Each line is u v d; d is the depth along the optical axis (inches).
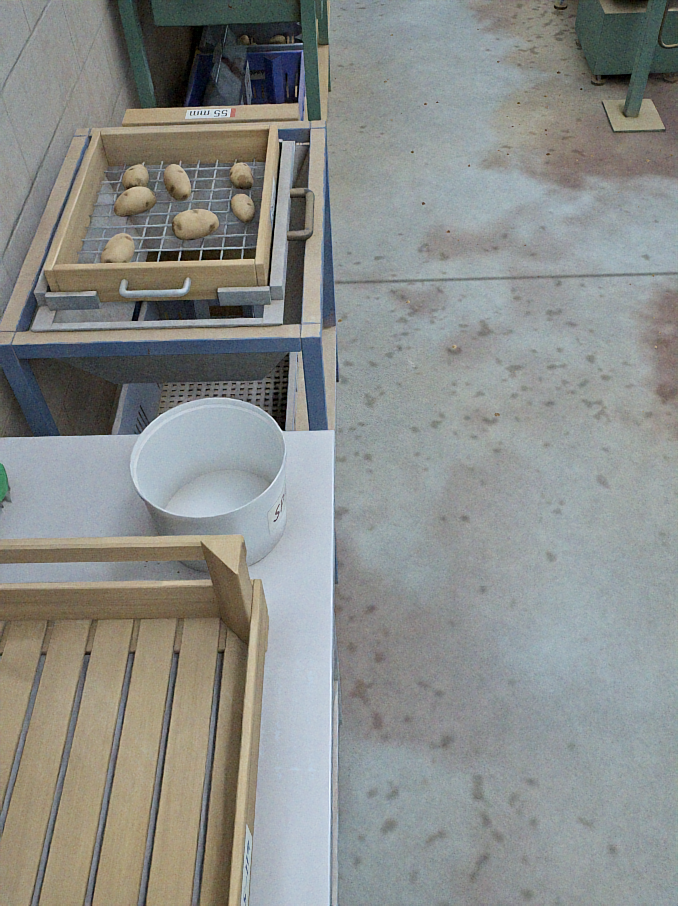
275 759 34.55
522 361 99.28
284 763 34.43
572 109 135.86
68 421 77.02
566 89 140.08
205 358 62.68
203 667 36.61
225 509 42.63
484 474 88.66
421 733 71.13
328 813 33.11
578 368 98.19
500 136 131.43
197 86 117.14
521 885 63.38
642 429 91.83
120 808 32.91
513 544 82.92
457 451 90.81
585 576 80.29
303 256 65.15
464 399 95.70
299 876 31.68
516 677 74.02
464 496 86.91
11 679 36.59
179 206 77.38
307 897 31.22
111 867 31.55
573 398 95.16
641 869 63.77
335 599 79.71
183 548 33.57
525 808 66.92
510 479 88.10
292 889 31.41
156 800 33.68
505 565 81.41
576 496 86.38
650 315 103.59
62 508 43.26
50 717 35.41
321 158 70.95
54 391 73.69
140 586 36.16
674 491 86.32
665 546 82.11
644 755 69.25
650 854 64.42
